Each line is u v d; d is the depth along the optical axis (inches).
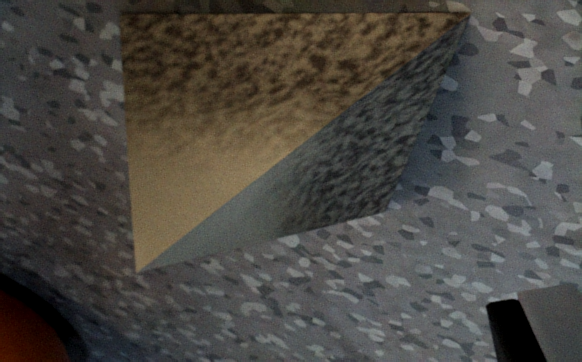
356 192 5.01
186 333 7.69
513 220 5.20
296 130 4.10
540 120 4.56
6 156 6.51
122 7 4.94
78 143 6.07
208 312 7.27
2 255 7.77
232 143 4.25
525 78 4.39
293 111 4.20
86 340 8.54
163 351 8.13
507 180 4.97
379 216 5.58
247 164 4.13
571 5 4.00
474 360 6.48
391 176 5.14
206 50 4.67
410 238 5.64
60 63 5.49
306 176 4.50
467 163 4.97
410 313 6.29
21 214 7.09
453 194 5.20
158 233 4.01
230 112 4.38
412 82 4.39
